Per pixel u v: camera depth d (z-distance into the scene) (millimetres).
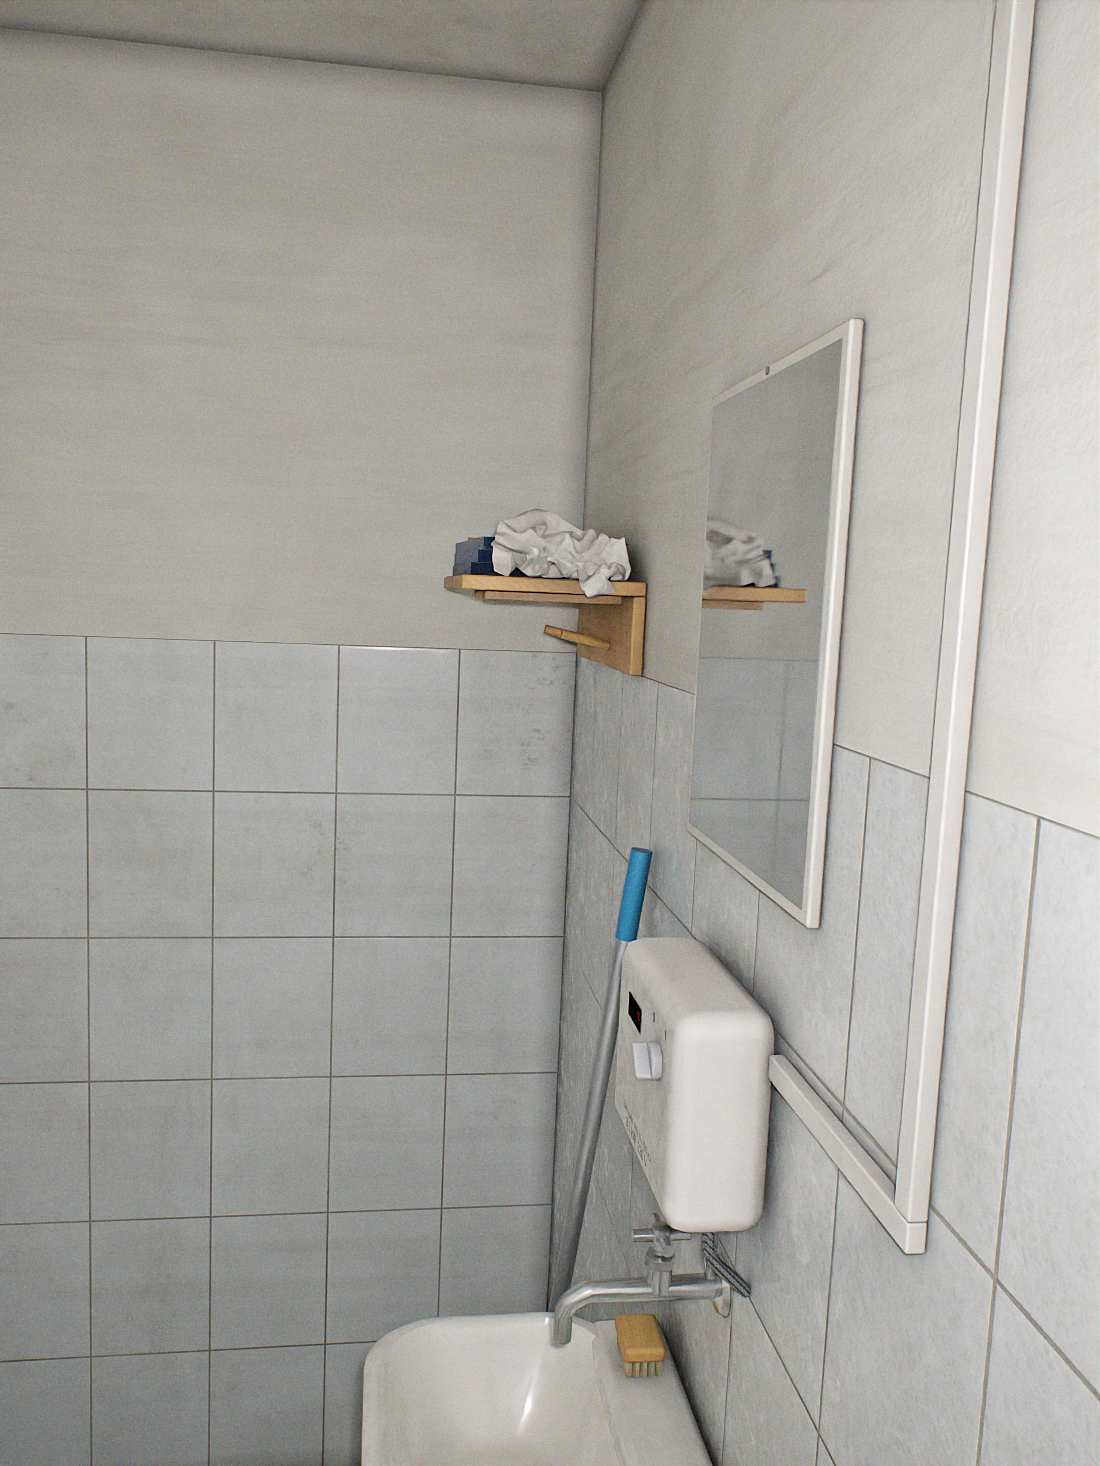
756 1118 914
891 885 729
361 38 1670
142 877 1872
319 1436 2041
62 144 1718
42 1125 1901
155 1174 1939
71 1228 1930
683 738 1237
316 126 1763
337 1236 1998
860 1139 767
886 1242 725
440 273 1816
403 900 1938
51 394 1760
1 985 1863
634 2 1537
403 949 1948
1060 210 563
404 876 1933
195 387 1787
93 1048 1897
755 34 1048
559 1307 1031
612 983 1355
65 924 1865
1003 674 604
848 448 798
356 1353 2030
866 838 768
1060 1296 542
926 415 697
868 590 775
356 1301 2018
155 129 1732
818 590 830
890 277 753
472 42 1668
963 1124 634
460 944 1961
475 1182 2020
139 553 1807
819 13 891
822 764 825
